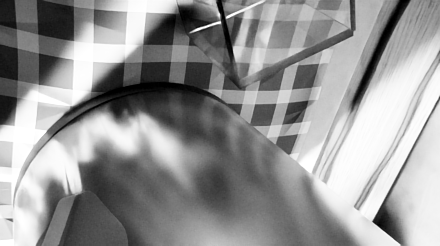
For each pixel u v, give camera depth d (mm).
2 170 302
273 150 262
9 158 300
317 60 365
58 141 282
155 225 192
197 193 204
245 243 176
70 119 292
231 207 195
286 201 203
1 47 260
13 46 263
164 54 305
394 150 489
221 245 176
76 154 259
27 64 271
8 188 312
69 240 104
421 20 407
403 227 544
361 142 467
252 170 223
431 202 511
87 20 272
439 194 502
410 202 535
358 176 497
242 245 175
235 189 206
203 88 334
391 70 427
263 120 376
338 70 384
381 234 210
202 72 326
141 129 257
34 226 244
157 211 199
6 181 308
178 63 314
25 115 288
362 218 220
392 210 558
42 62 274
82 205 112
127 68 300
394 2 383
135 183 219
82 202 112
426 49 431
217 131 259
